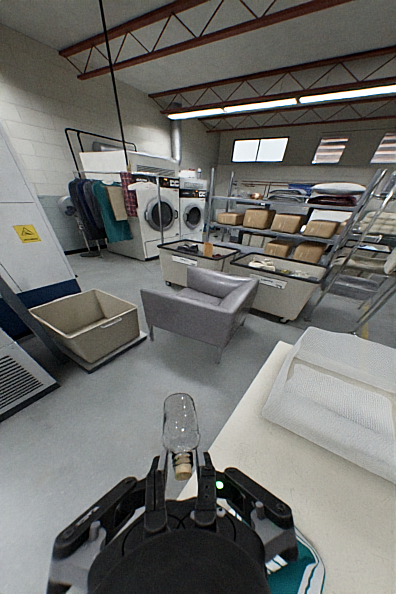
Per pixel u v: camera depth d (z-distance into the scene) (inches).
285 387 23.81
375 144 162.74
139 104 140.04
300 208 175.05
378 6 66.90
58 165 121.80
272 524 4.57
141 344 69.90
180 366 62.22
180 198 142.49
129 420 47.06
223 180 239.70
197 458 7.09
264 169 211.91
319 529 13.79
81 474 37.86
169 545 3.11
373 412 21.65
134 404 50.57
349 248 118.56
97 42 90.51
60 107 110.59
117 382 55.92
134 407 49.88
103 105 124.80
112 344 60.55
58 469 38.33
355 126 162.60
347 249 119.40
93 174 121.56
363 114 151.72
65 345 60.90
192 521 4.48
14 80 94.47
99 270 127.41
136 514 33.65
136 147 152.40
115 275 121.81
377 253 112.97
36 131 107.89
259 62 99.25
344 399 22.85
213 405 51.51
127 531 4.28
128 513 5.47
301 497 15.21
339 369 25.90
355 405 22.20
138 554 3.08
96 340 54.20
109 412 48.45
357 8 68.06
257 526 4.53
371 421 20.63
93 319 74.01
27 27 85.94
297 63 98.20
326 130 172.20
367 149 166.54
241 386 57.03
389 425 20.48
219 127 204.22
